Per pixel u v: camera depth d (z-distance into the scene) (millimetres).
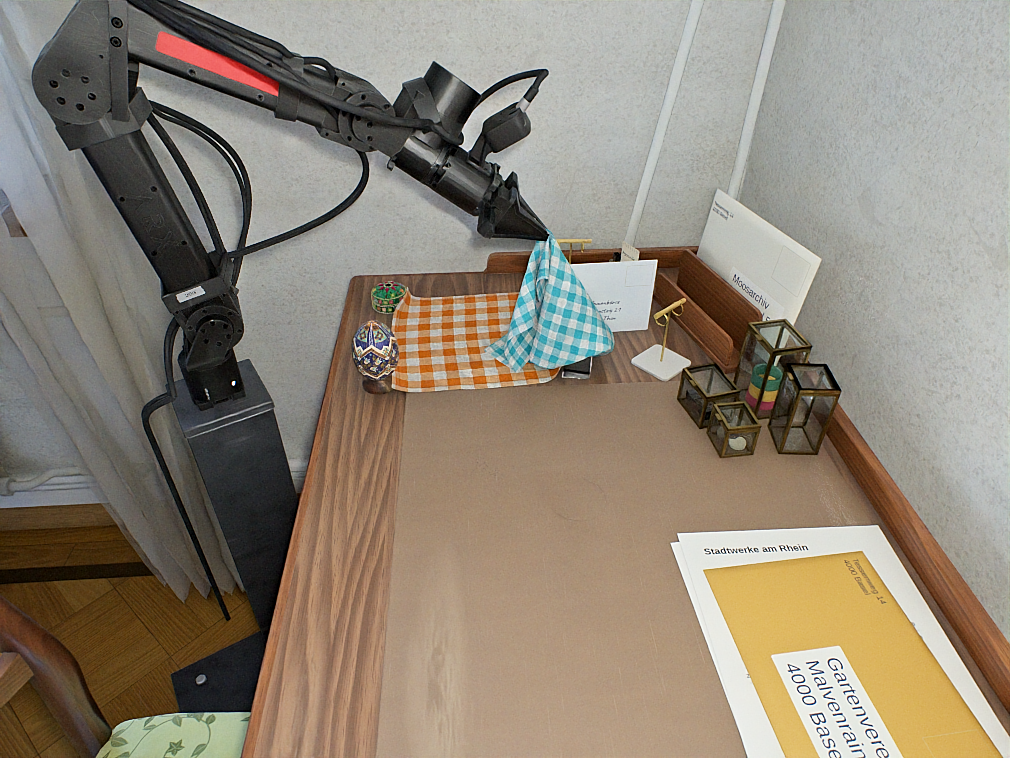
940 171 744
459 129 739
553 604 633
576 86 1141
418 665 585
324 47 1079
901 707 549
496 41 1091
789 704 551
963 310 718
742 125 1201
